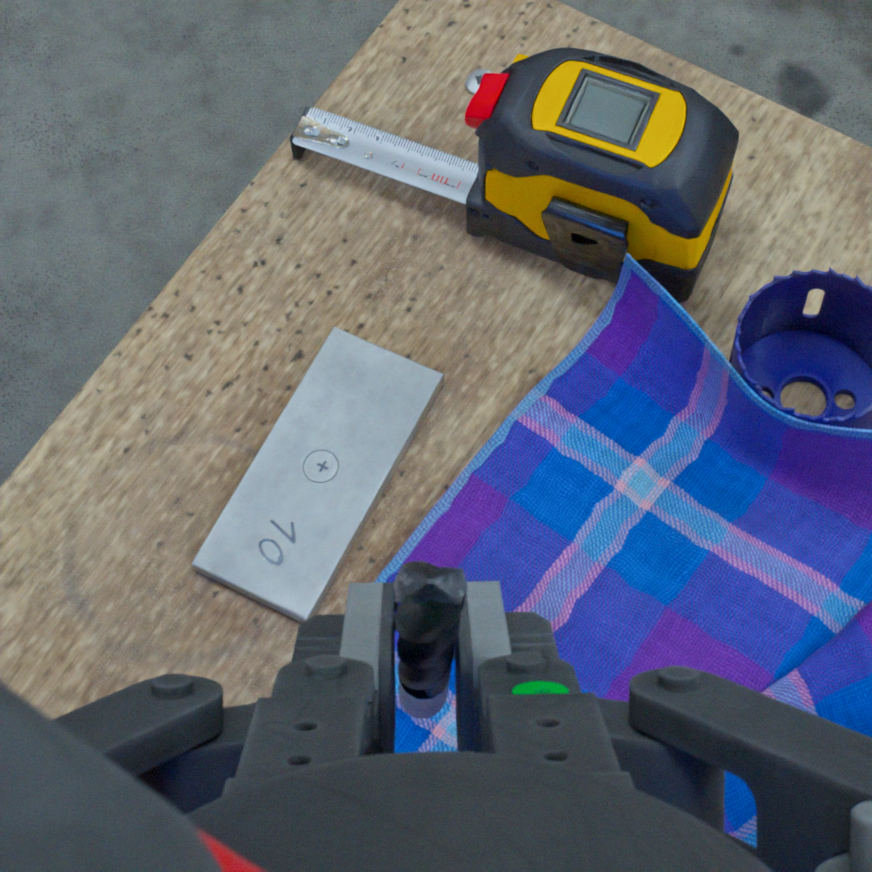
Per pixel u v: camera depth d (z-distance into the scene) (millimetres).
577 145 510
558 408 533
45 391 1446
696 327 513
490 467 523
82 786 62
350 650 222
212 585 516
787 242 567
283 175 590
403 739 486
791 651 490
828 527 514
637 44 611
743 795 468
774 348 543
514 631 241
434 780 117
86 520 529
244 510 521
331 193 585
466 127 597
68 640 509
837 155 583
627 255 532
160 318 564
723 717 195
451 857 106
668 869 111
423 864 105
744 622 494
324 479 525
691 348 522
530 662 210
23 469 538
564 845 109
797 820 182
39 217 1536
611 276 554
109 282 1498
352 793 116
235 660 504
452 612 196
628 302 541
